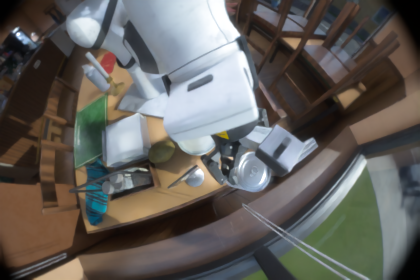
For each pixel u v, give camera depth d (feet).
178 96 0.284
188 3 0.177
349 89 1.689
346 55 1.844
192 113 0.227
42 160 1.028
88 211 1.119
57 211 0.976
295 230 1.250
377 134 1.220
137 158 1.276
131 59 0.920
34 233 0.780
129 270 1.265
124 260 1.320
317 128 3.975
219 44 0.245
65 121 1.727
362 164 1.581
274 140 0.386
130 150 1.220
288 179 1.662
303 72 4.809
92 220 1.051
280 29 1.870
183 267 1.323
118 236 2.592
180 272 1.276
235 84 0.205
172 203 1.211
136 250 1.392
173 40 0.244
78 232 1.744
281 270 0.729
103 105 1.610
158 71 0.504
